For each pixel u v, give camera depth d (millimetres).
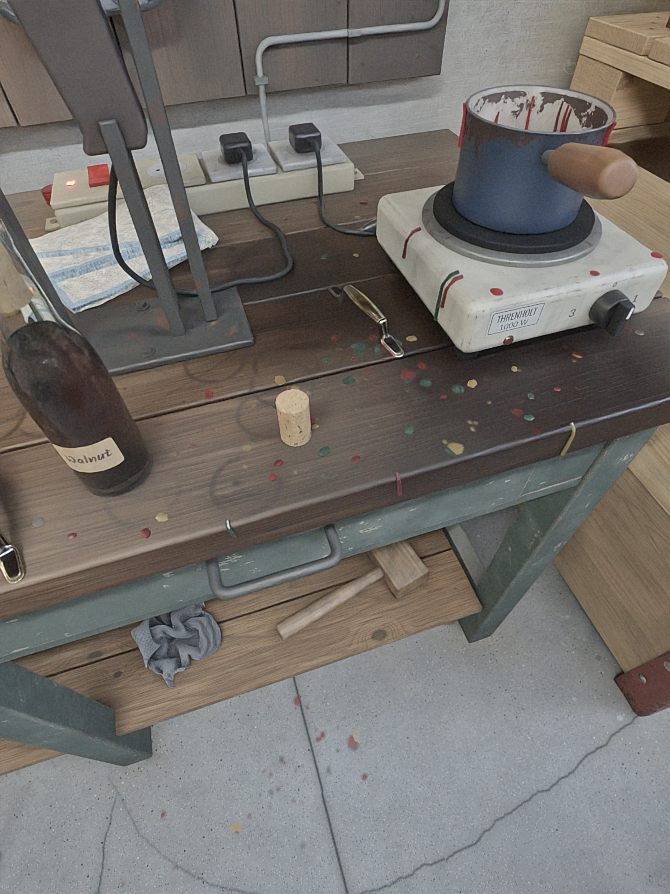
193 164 592
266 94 674
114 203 372
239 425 380
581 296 389
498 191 381
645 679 935
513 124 429
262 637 906
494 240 396
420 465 352
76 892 828
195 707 833
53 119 591
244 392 404
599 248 412
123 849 865
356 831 876
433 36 650
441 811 892
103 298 481
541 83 779
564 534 683
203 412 389
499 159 365
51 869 847
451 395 396
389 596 951
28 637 425
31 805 907
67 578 310
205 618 900
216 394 402
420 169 674
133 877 840
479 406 388
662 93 706
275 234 567
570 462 516
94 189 554
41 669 875
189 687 853
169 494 340
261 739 972
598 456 525
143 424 382
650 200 672
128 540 318
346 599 922
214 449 365
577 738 961
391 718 991
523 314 383
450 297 392
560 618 1113
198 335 438
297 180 599
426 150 716
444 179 652
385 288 493
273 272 515
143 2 506
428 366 419
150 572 337
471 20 682
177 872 844
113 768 944
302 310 472
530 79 769
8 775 938
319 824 884
